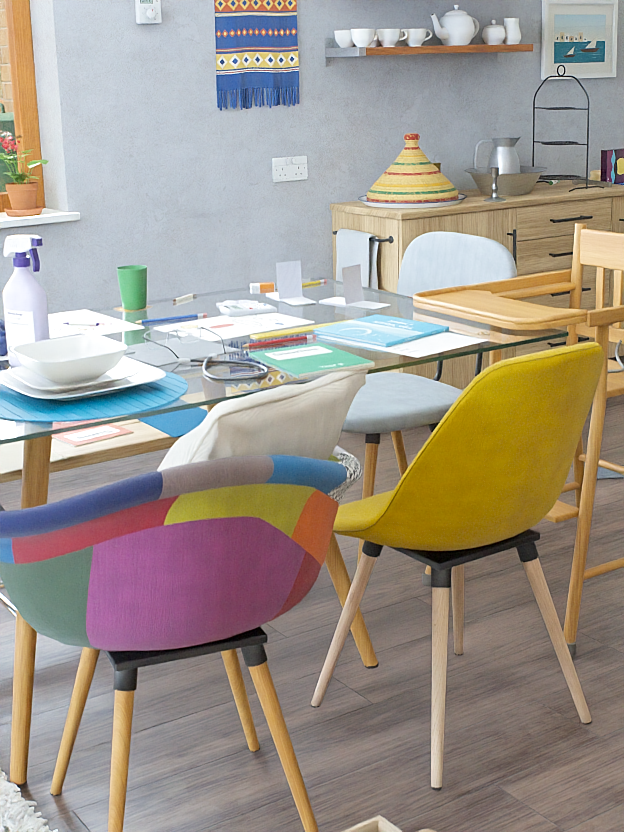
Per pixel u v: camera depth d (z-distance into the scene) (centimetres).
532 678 277.8
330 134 467.8
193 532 184.3
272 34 444.2
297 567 201.8
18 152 412.6
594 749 248.4
